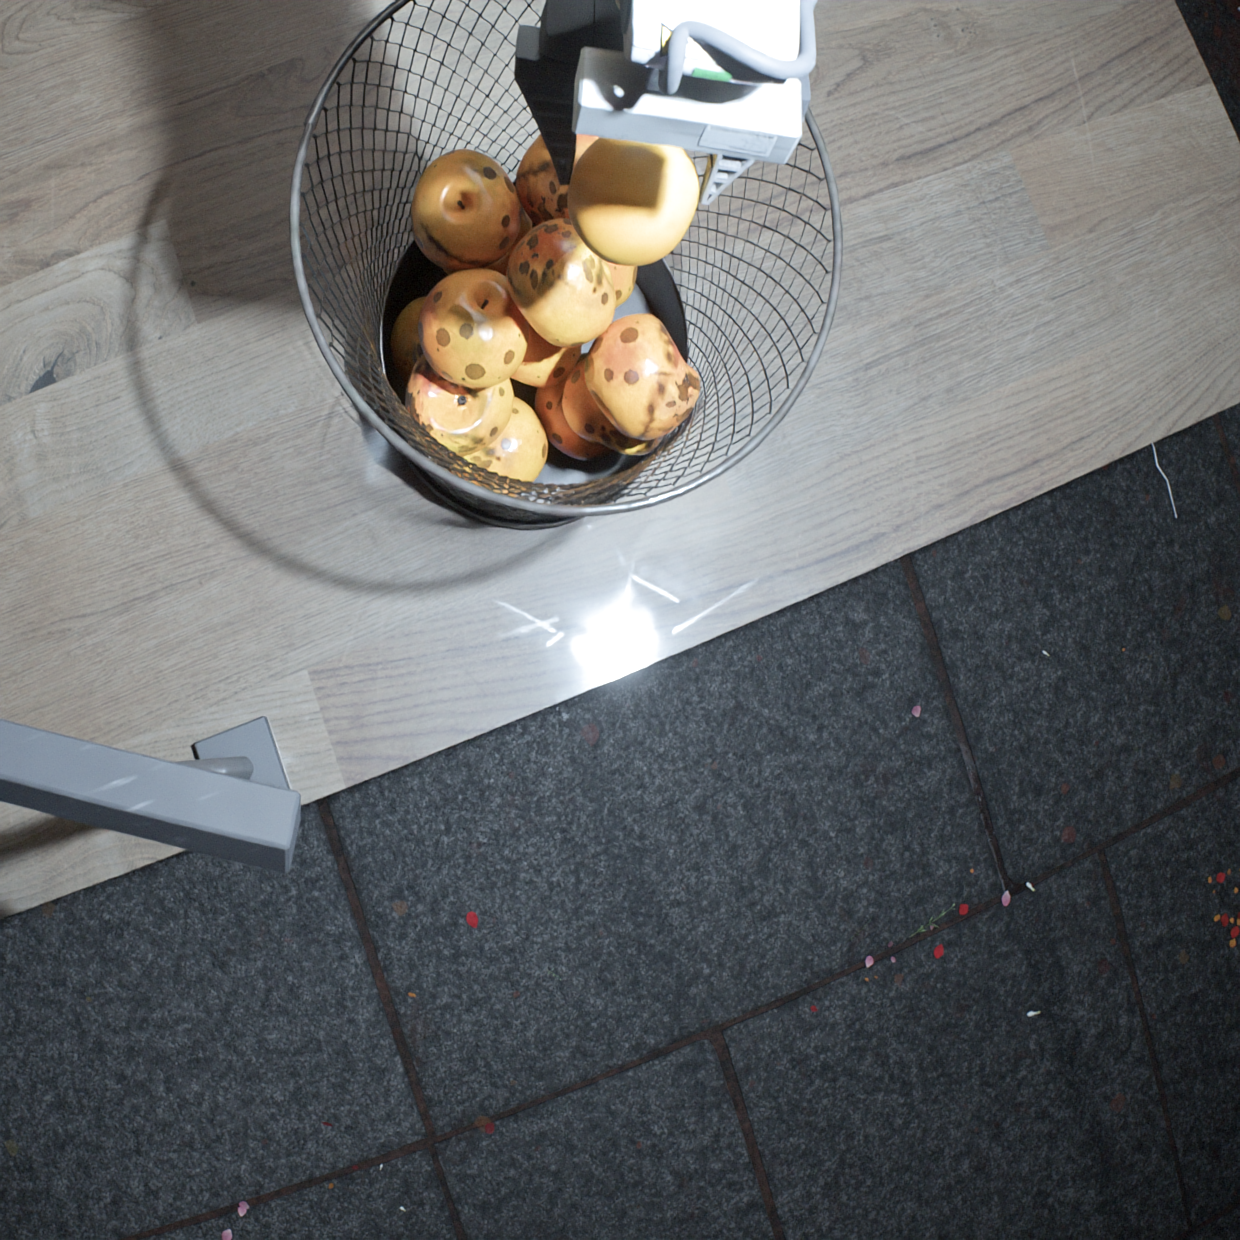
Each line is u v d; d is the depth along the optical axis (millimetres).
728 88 496
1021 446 1058
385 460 1050
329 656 1032
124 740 1022
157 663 1030
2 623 1032
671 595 1040
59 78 1086
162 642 1031
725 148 511
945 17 1104
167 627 1033
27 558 1038
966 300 1072
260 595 1037
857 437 1057
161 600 1035
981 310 1071
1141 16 1109
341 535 1043
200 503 1044
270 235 1071
